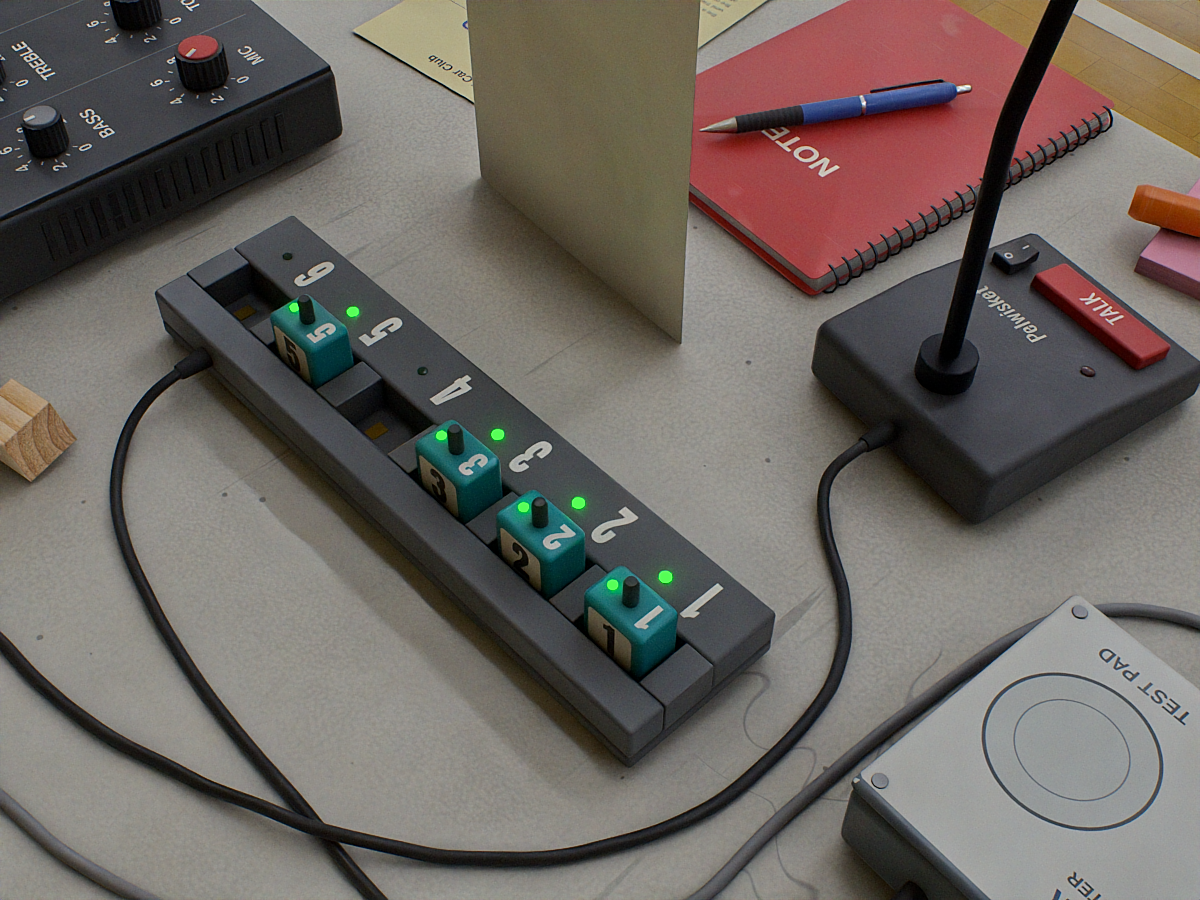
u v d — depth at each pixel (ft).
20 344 2.204
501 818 1.724
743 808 1.733
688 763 1.770
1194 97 6.569
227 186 2.381
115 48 2.407
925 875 1.571
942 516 2.007
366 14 2.743
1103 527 1.996
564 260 2.324
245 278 2.199
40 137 2.202
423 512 1.891
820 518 1.982
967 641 1.881
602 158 2.114
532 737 1.791
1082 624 1.725
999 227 2.377
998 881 1.525
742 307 2.260
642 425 2.108
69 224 2.221
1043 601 1.920
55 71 2.367
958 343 1.960
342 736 1.791
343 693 1.829
